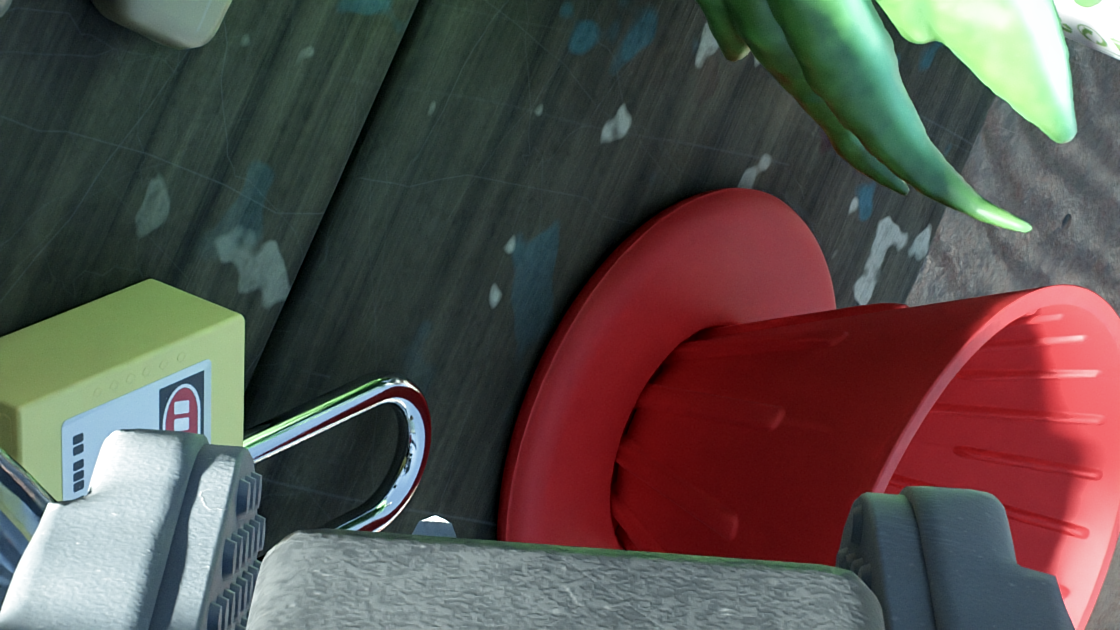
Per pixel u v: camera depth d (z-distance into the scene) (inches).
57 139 17.35
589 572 5.70
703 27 22.37
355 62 19.27
